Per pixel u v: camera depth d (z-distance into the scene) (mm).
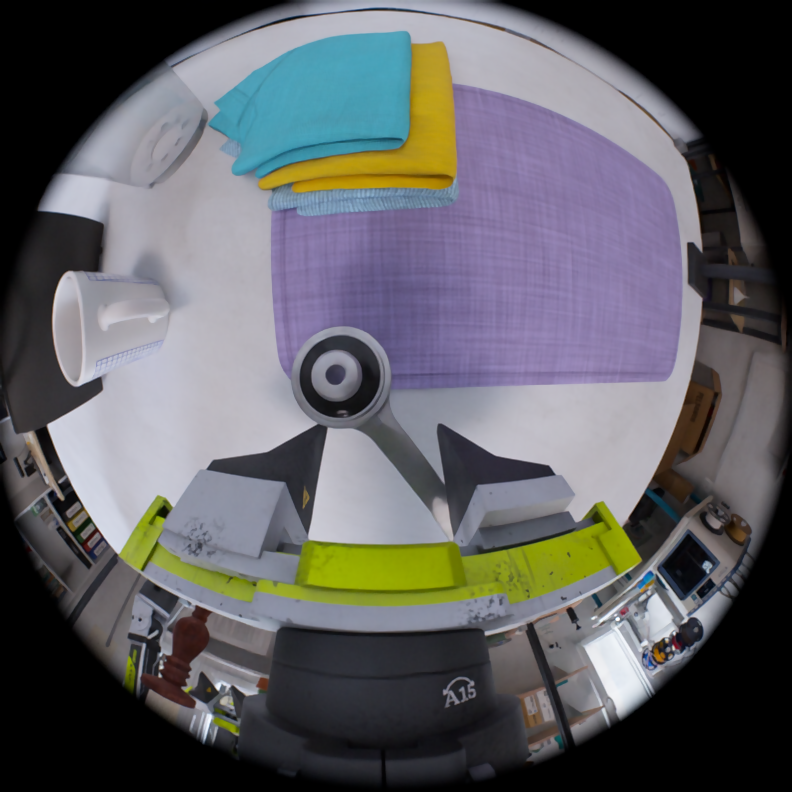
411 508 204
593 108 75
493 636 834
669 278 132
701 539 367
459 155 112
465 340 154
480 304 147
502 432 181
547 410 176
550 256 135
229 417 171
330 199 112
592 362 161
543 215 125
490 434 181
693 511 497
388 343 154
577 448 191
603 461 200
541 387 170
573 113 85
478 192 122
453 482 98
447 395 170
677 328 149
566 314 148
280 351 153
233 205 119
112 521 251
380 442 116
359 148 92
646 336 153
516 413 176
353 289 142
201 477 65
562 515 68
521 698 429
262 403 168
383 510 204
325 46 51
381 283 142
